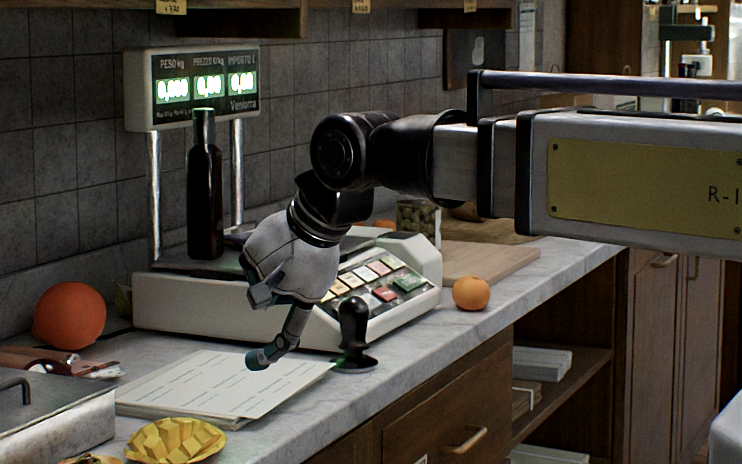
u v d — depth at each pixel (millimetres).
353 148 1149
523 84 1058
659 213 945
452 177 1087
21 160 1944
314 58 2773
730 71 5697
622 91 1000
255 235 1244
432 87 3378
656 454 3308
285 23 2204
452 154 1084
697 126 922
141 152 2221
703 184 919
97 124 2106
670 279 3330
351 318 1738
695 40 4511
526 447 2957
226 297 1873
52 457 1378
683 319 3510
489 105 1098
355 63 2956
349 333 1745
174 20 2287
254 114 2173
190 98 1992
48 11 1978
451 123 1115
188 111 1989
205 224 1924
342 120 1155
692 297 3611
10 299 1919
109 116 2133
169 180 2303
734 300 4330
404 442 1801
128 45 2168
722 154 908
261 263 1233
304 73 2737
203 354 1771
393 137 1122
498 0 3068
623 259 2914
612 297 2918
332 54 2849
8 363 1731
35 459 1353
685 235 934
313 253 1222
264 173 2609
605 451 2971
